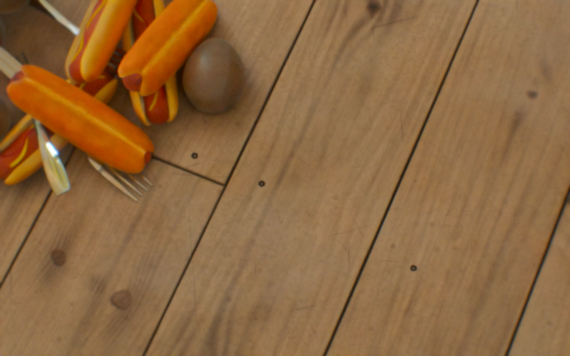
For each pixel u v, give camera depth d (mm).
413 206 1232
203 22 1272
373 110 1270
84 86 1254
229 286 1208
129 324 1197
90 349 1189
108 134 1218
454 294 1200
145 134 1242
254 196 1241
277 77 1292
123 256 1222
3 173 1228
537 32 1297
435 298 1199
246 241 1224
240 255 1219
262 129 1266
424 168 1246
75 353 1188
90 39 1231
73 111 1210
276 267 1214
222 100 1229
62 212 1239
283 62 1293
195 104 1239
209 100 1227
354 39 1299
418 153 1252
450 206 1231
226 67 1228
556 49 1289
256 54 1296
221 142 1262
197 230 1229
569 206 1228
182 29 1252
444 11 1308
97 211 1239
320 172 1248
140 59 1212
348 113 1270
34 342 1193
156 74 1215
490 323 1188
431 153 1252
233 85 1231
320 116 1269
